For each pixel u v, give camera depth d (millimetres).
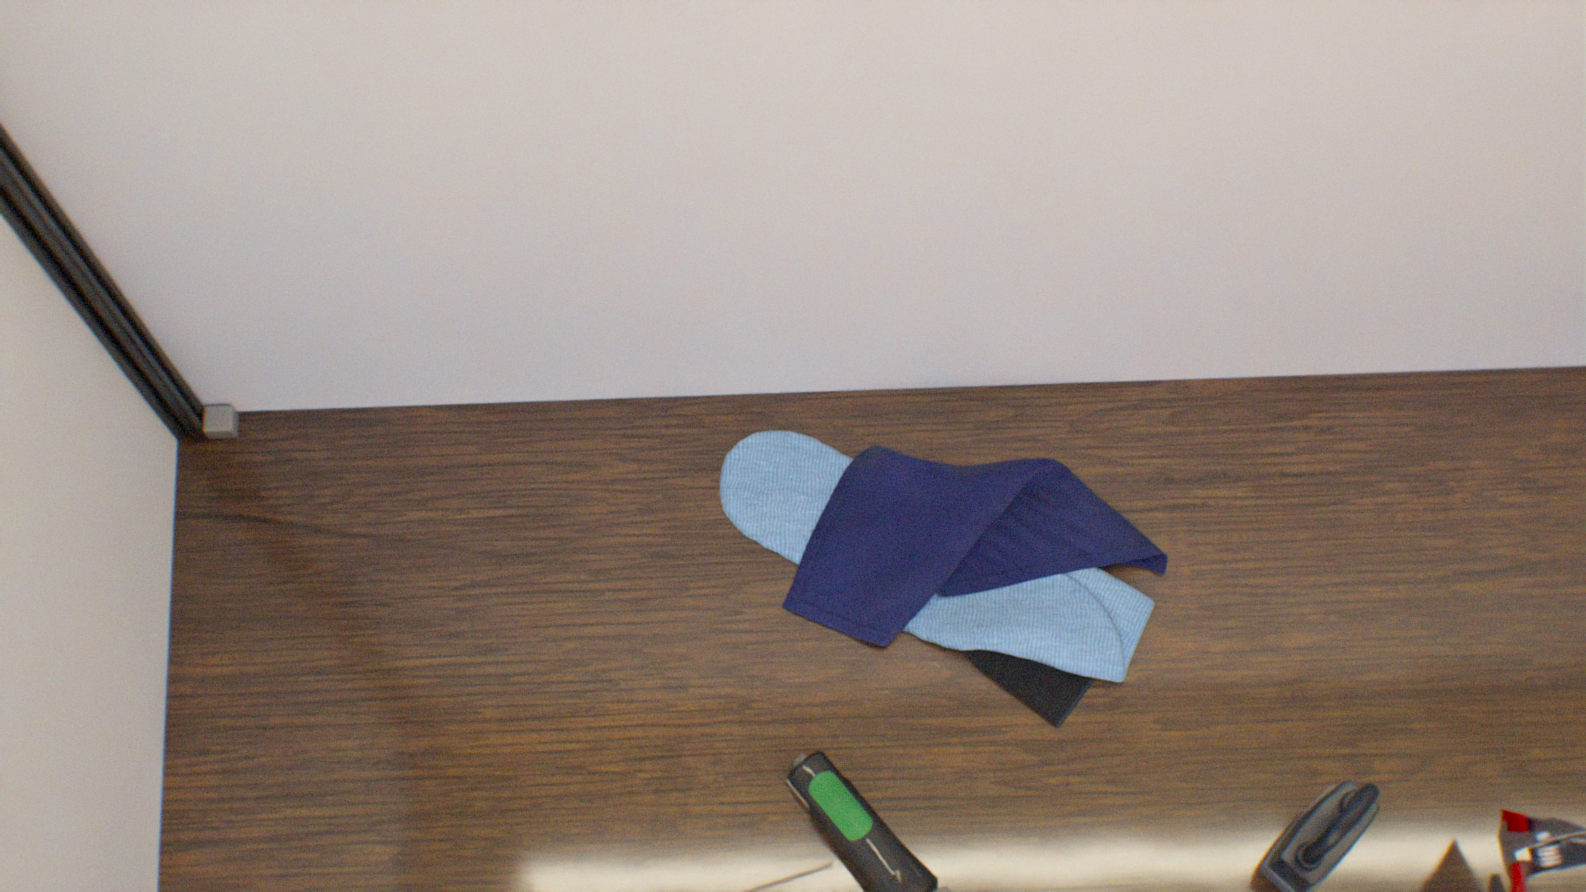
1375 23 1140
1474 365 1598
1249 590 1561
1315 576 1564
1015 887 1505
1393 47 1164
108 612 1418
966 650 1545
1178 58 1167
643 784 1525
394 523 1577
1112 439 1592
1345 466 1586
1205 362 1575
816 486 1578
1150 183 1304
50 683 1302
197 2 1083
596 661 1549
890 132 1233
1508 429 1593
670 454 1590
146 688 1497
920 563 1548
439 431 1596
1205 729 1534
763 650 1551
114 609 1431
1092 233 1366
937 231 1356
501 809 1521
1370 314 1502
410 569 1568
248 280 1389
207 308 1427
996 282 1431
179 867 1511
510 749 1532
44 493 1303
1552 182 1321
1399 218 1361
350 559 1570
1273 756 1529
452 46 1130
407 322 1459
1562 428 1593
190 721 1538
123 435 1464
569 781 1526
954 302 1459
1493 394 1600
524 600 1561
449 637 1554
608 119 1208
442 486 1584
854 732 1534
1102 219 1348
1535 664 1546
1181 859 1510
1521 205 1349
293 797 1524
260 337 1475
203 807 1522
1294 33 1147
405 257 1365
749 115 1209
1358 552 1568
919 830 1516
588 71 1159
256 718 1539
